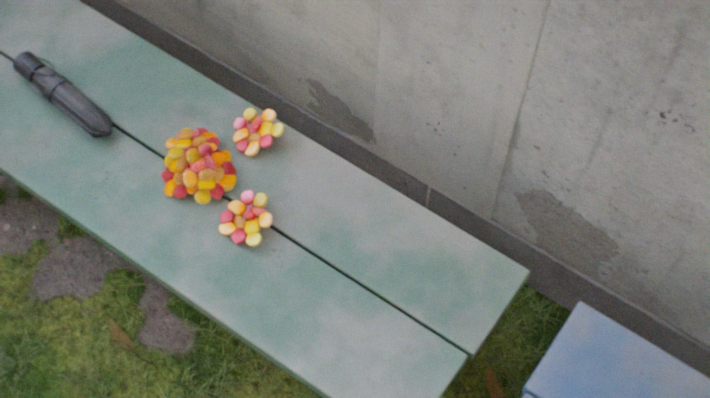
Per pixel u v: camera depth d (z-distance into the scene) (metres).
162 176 1.599
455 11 1.497
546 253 1.860
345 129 1.993
